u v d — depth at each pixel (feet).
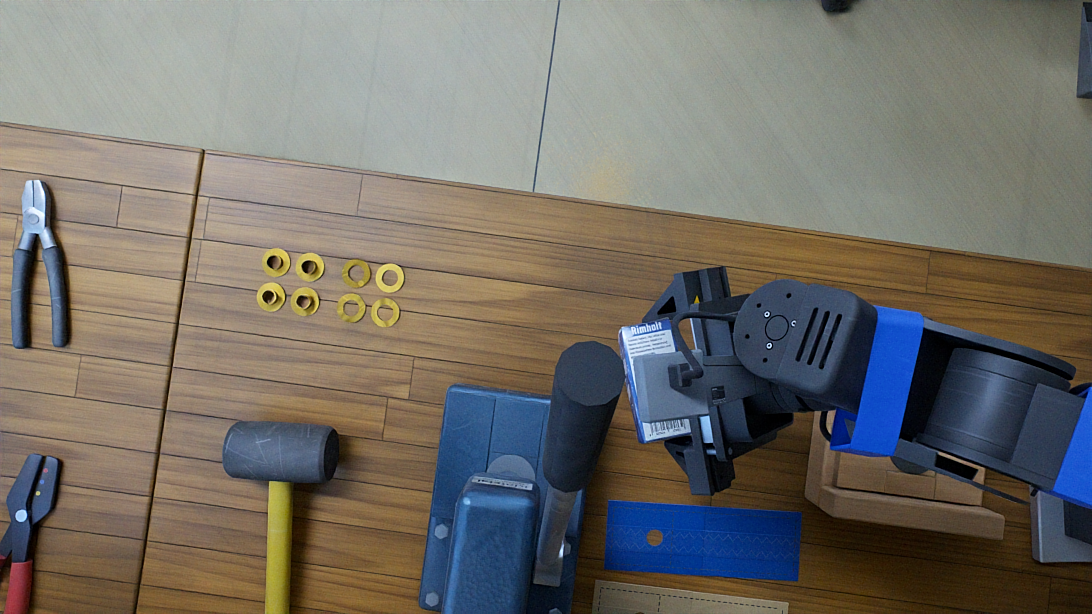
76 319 2.617
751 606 2.569
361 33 5.644
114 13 5.653
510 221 2.625
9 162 2.636
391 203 2.628
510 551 1.758
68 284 2.621
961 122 5.609
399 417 2.603
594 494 2.592
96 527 2.592
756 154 5.604
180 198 2.630
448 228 2.624
